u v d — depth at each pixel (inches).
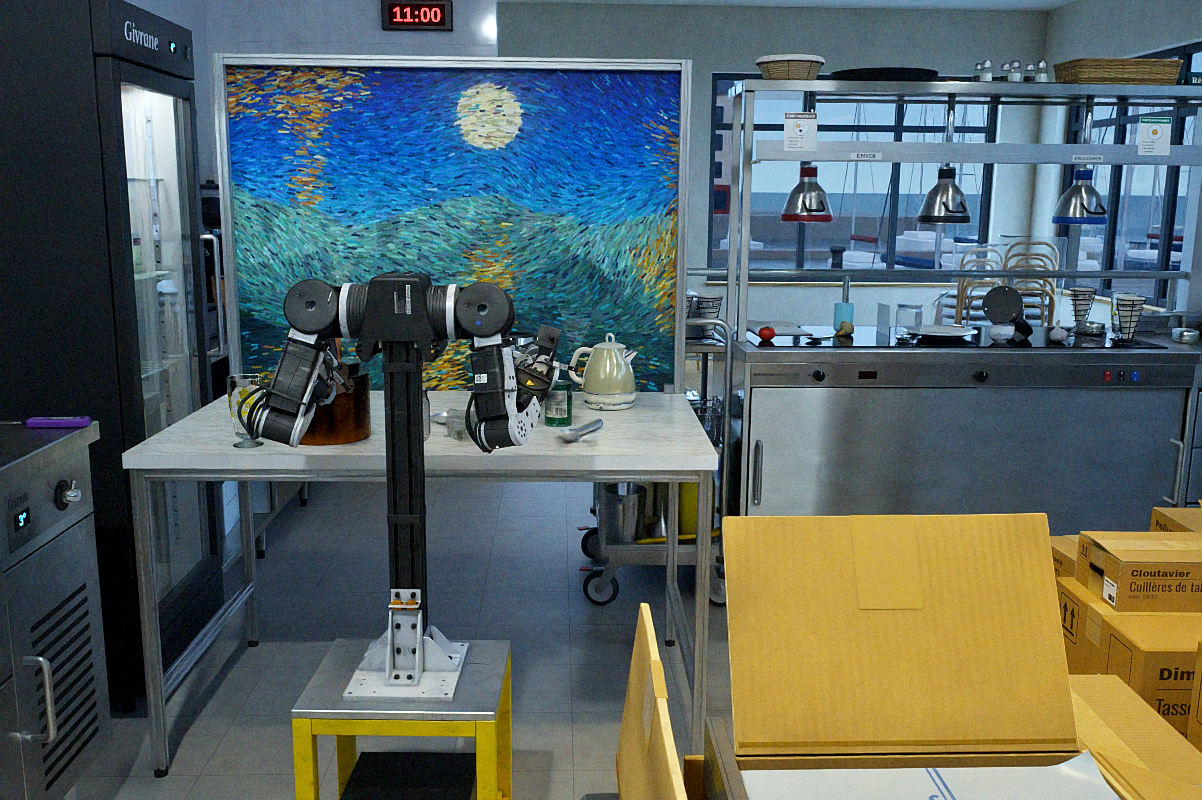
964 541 31.40
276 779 100.43
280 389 74.41
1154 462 140.03
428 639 79.90
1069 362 135.86
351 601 144.41
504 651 84.94
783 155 132.97
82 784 99.27
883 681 29.99
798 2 355.70
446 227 122.32
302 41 203.21
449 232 122.43
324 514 183.39
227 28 202.23
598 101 120.14
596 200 122.18
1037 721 29.77
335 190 121.23
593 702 116.29
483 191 121.67
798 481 137.59
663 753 21.02
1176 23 291.62
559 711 114.19
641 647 27.04
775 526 31.44
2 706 75.64
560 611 141.63
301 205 121.45
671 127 120.87
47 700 79.32
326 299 74.76
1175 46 297.01
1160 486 140.68
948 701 29.87
